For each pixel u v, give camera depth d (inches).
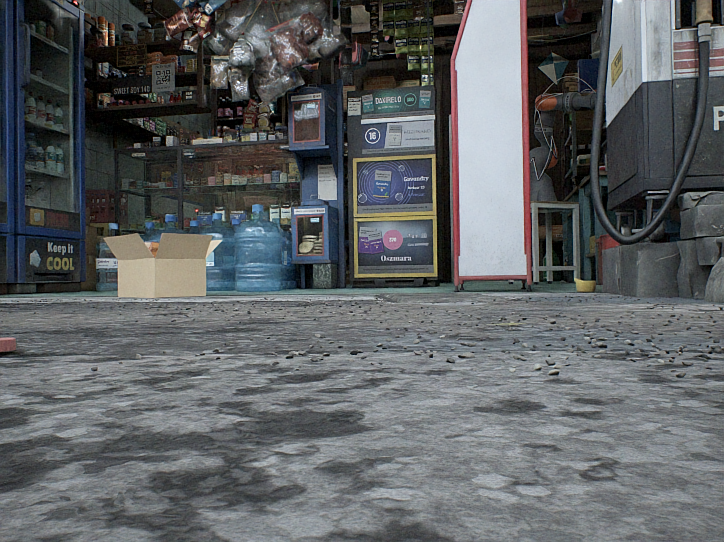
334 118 171.83
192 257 105.17
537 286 155.94
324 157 174.67
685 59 71.63
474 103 108.83
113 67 221.06
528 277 106.38
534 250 184.05
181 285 103.80
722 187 70.97
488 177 108.19
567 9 224.46
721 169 70.74
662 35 72.42
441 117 302.04
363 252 173.67
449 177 302.31
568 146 269.64
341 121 172.59
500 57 108.03
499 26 108.12
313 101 164.55
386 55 309.27
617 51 86.01
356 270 173.56
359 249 173.91
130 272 106.91
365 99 174.08
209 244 105.93
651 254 72.29
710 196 67.80
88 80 217.62
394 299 79.19
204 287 106.77
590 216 190.54
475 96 108.81
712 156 70.93
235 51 153.11
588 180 174.36
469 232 108.74
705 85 69.90
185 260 104.41
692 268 66.93
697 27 71.46
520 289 124.74
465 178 108.99
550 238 201.57
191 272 105.12
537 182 190.97
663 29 72.41
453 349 23.89
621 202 84.84
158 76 191.16
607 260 90.23
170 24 163.23
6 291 151.14
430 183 170.15
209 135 190.77
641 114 73.43
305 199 175.64
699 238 65.67
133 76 192.87
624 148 82.63
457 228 108.91
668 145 72.15
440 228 181.77
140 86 192.34
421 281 164.70
